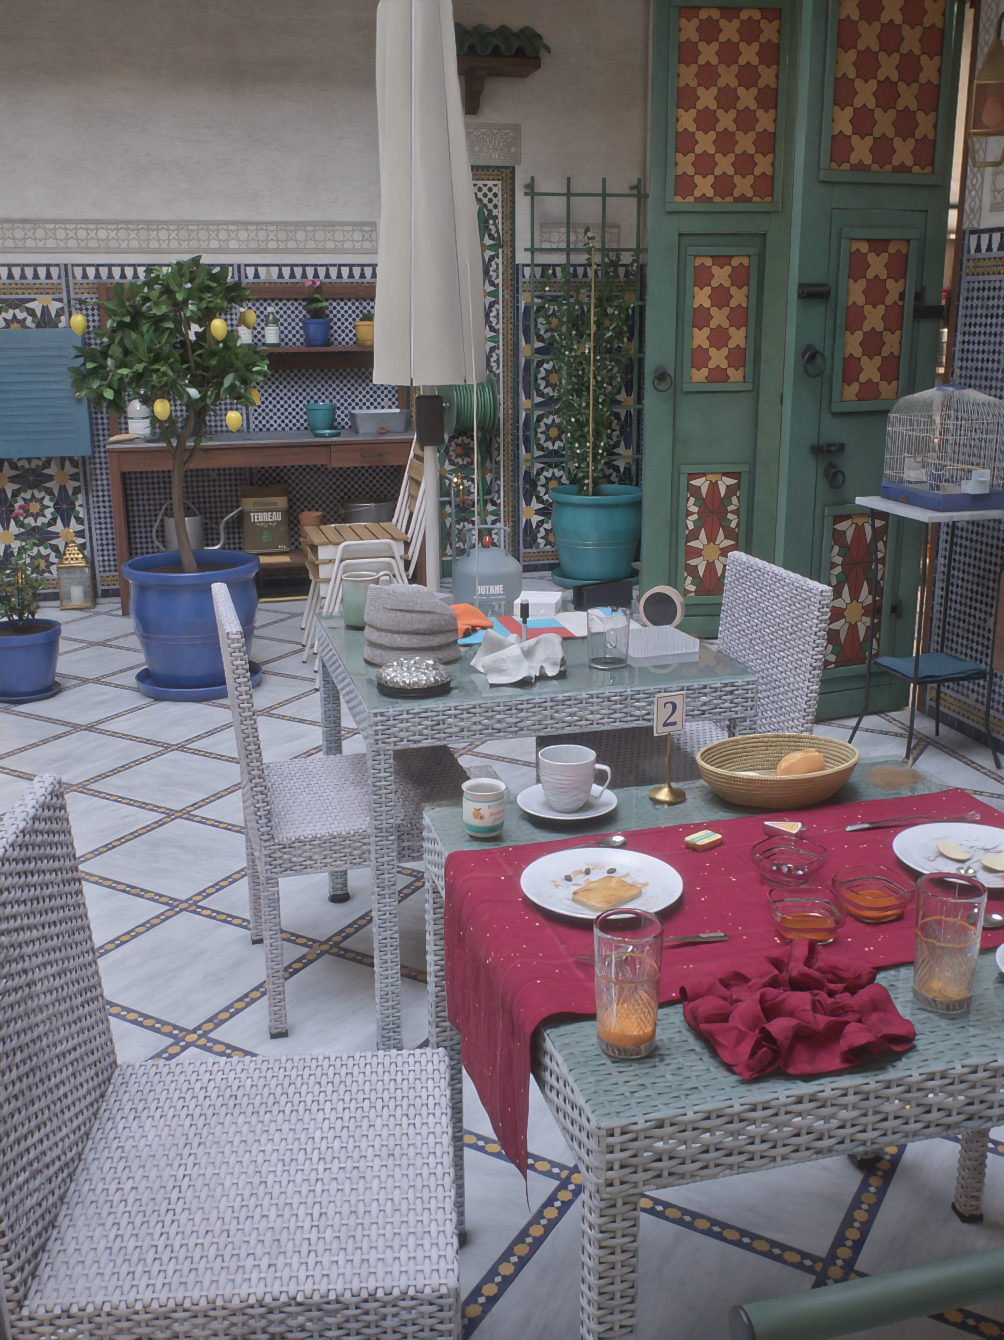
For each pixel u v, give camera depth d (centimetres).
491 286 693.9
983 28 413.1
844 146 412.9
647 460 559.7
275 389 678.9
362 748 443.7
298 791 280.1
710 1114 118.9
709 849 172.8
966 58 666.7
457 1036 196.4
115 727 468.5
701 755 193.3
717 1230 209.9
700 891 160.3
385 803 243.2
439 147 329.7
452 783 283.8
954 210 645.3
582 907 154.6
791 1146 122.3
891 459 413.0
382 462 656.0
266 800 252.9
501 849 173.2
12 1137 137.2
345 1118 166.2
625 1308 122.2
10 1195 135.6
